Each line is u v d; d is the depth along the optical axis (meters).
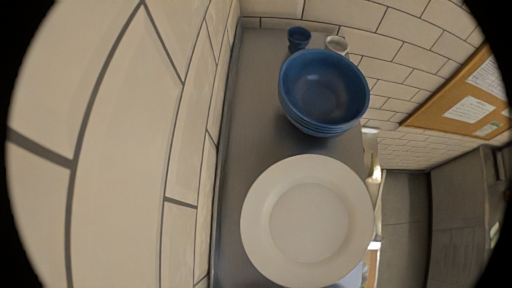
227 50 0.380
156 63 0.134
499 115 0.640
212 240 0.321
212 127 0.322
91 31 0.065
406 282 1.598
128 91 0.106
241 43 0.478
